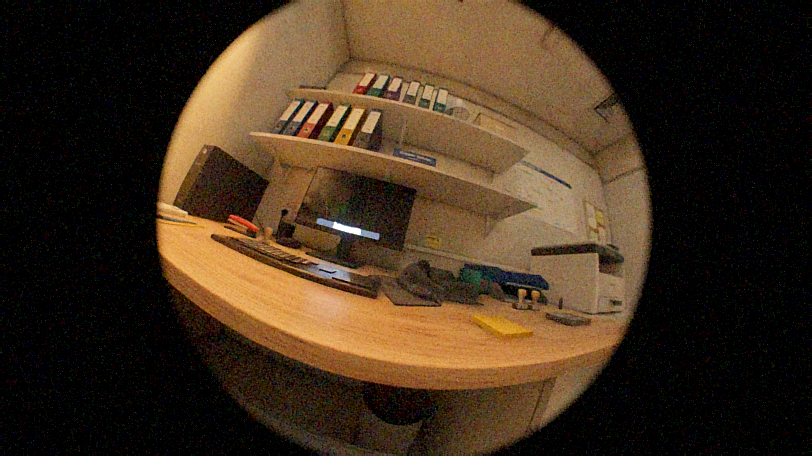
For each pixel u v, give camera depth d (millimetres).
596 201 1194
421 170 658
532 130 1277
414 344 132
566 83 900
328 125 657
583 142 1349
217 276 119
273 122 769
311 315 134
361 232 627
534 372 105
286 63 652
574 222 1056
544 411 130
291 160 812
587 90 843
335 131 665
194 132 359
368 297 247
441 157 1023
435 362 107
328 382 593
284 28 502
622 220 1014
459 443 229
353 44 1100
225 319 88
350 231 622
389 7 765
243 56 406
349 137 651
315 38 738
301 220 609
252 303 109
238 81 451
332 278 254
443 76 1300
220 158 405
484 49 943
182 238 152
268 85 619
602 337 150
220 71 349
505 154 858
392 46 1095
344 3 733
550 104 1162
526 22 625
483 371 103
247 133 624
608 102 807
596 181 1286
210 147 365
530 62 894
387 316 189
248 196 588
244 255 231
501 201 731
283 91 738
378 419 291
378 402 465
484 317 233
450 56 1089
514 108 1333
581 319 227
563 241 992
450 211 929
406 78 1230
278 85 682
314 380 573
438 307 283
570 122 1223
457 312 269
